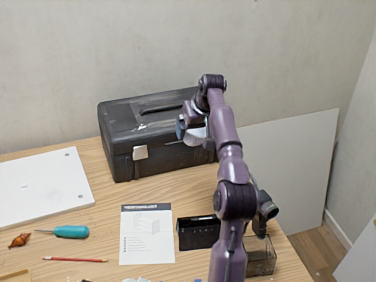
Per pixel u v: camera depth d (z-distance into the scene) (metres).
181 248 1.251
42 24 1.300
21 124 1.486
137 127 1.362
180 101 1.443
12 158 1.494
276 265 1.238
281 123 1.913
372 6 1.687
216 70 1.624
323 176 2.154
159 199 1.394
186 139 1.160
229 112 0.920
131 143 1.341
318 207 2.245
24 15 1.266
